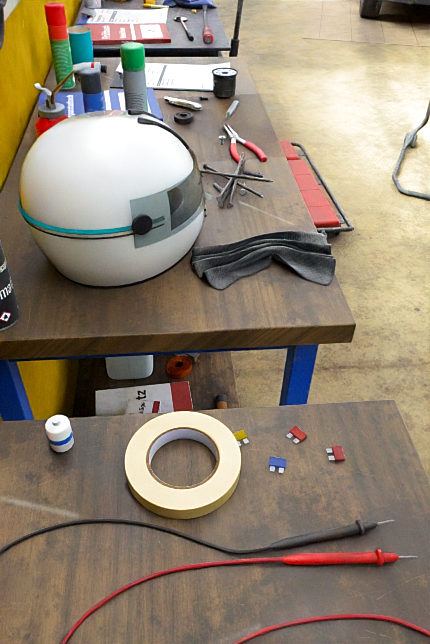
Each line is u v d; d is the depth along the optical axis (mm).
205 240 983
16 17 1302
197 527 578
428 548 566
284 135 3478
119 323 814
